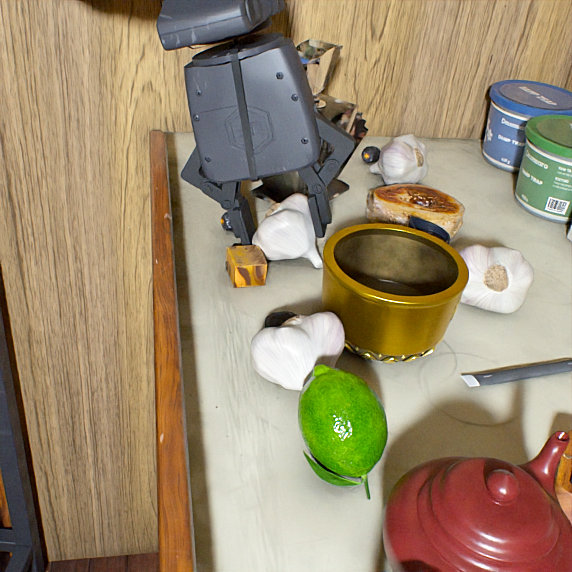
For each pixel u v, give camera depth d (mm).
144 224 926
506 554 321
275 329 469
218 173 581
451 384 516
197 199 717
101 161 866
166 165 702
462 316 588
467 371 530
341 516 411
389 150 748
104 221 914
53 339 1012
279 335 464
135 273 968
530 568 327
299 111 547
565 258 684
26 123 824
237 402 481
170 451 395
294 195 625
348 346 524
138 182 890
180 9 477
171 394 432
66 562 1306
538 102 808
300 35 814
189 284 592
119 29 779
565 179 714
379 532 404
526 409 501
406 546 340
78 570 1295
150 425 1142
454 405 498
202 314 559
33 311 978
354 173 803
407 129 905
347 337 518
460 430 478
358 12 809
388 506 364
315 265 625
